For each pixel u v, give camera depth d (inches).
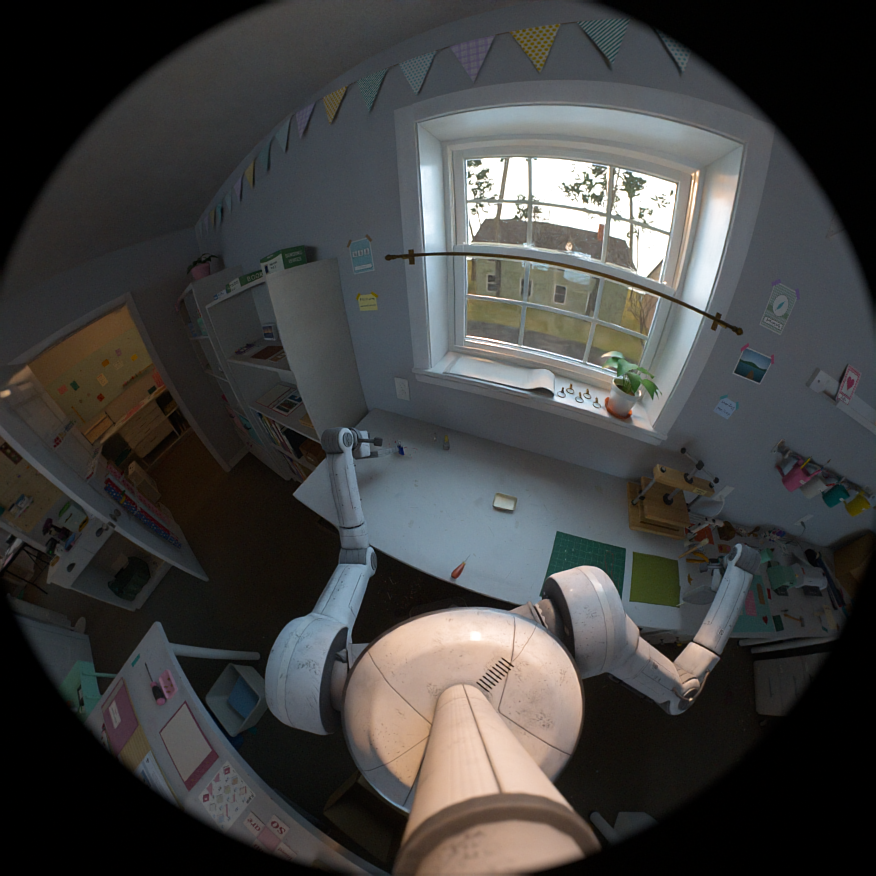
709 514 24.39
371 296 32.65
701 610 13.88
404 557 26.50
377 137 14.58
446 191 22.80
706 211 7.81
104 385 48.76
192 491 69.28
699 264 11.83
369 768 2.84
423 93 9.18
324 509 31.68
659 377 23.75
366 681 6.37
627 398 23.87
